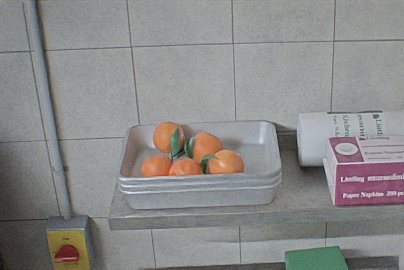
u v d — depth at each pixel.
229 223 1.255
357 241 1.607
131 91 1.365
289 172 1.375
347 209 1.266
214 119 1.414
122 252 1.557
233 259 1.597
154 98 1.377
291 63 1.370
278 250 1.597
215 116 1.411
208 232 1.552
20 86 1.334
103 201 1.485
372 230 1.596
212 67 1.357
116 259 1.565
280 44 1.348
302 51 1.360
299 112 1.426
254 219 1.256
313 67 1.379
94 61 1.325
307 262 1.480
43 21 1.274
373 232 1.599
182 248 1.568
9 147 1.397
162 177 1.202
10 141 1.391
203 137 1.309
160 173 1.238
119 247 1.549
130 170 1.304
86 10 1.273
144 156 1.366
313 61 1.373
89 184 1.460
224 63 1.356
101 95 1.362
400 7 1.334
